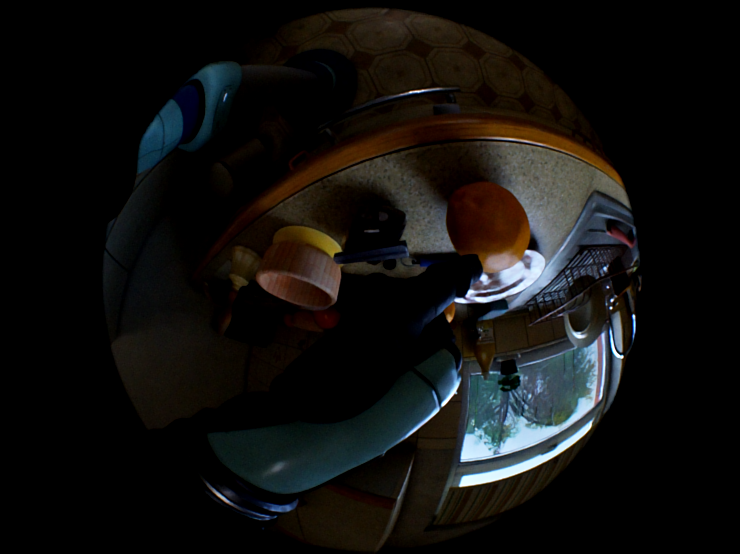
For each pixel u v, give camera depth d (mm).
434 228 164
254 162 612
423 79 316
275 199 140
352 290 87
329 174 119
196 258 585
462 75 223
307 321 470
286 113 466
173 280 424
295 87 224
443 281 56
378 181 123
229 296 203
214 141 341
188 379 379
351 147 95
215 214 695
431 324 62
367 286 90
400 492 133
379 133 85
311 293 255
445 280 56
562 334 289
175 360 339
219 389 562
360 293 86
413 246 197
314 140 681
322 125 200
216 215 704
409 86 370
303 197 140
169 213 348
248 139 530
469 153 83
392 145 91
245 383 771
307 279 157
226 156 425
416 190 126
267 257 158
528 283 206
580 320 131
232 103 89
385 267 239
